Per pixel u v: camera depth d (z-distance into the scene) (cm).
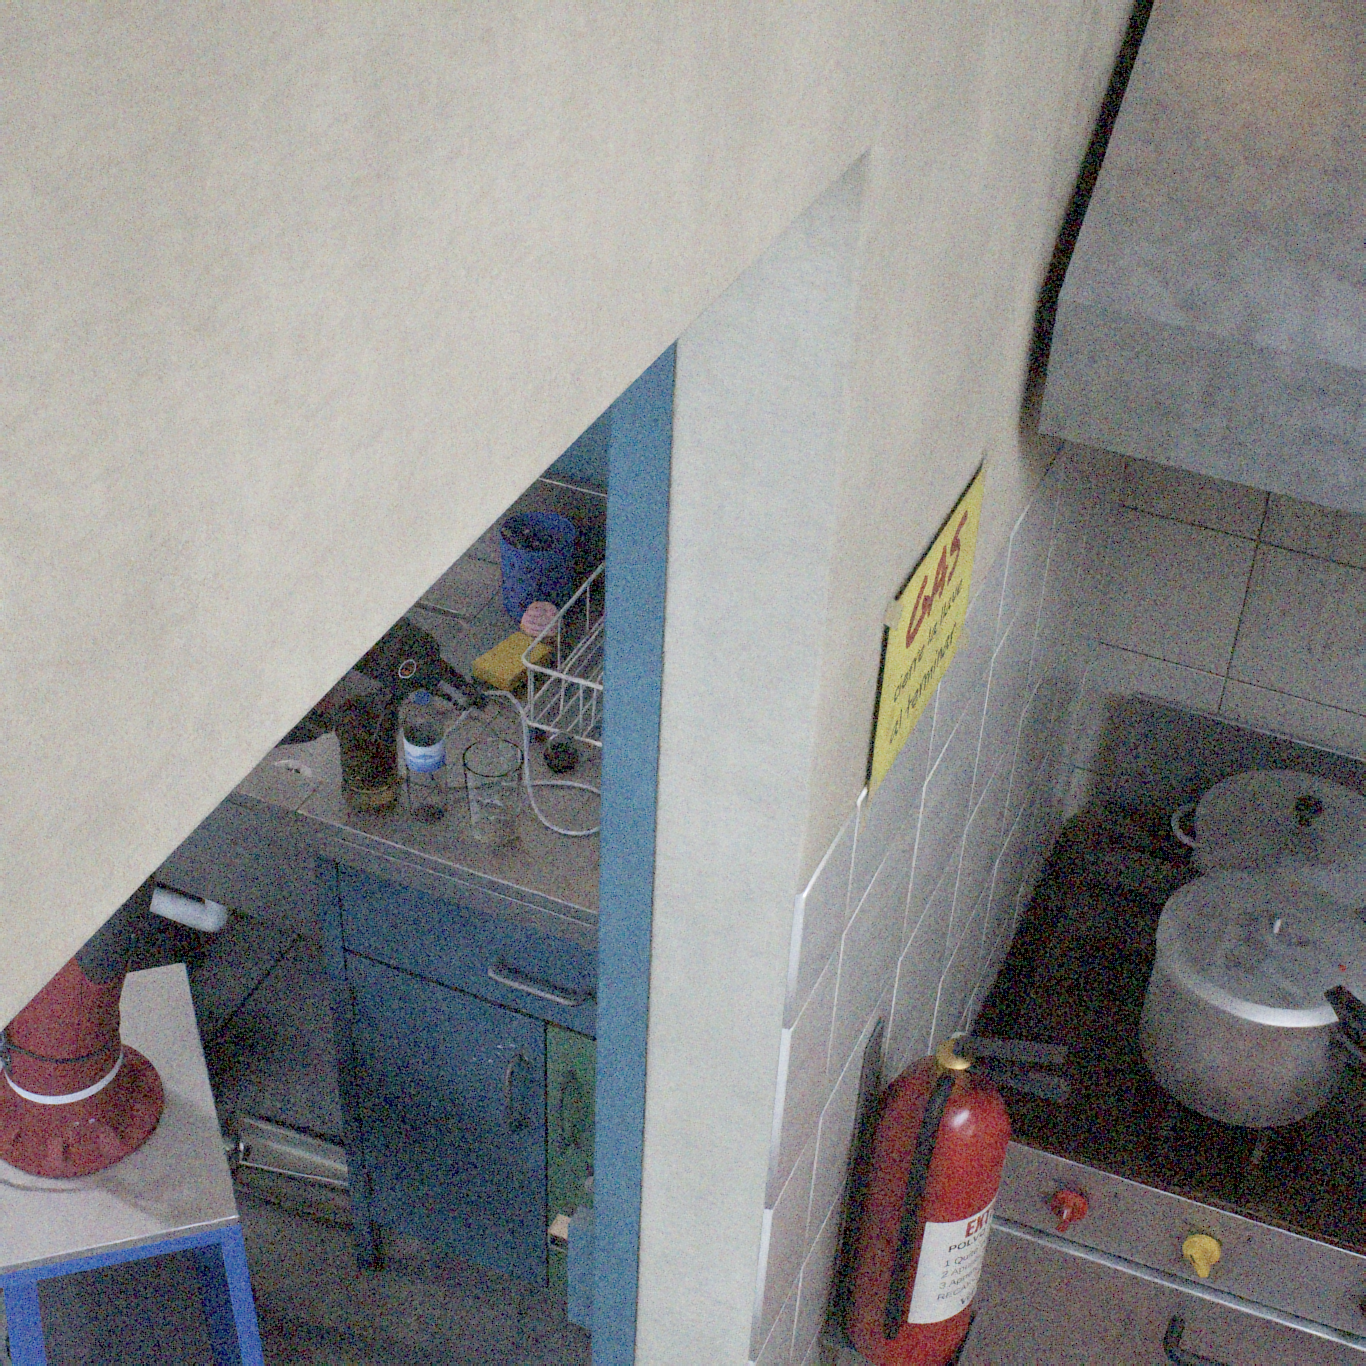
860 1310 193.6
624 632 132.4
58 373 48.3
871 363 119.0
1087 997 235.6
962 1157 176.6
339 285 59.8
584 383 79.4
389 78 59.0
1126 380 160.7
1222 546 245.8
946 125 120.7
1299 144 159.2
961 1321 193.0
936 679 161.1
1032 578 195.1
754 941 143.3
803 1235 175.4
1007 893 241.1
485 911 241.9
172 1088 233.8
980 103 127.2
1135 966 240.1
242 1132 319.0
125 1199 220.3
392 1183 284.1
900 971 184.3
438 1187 280.0
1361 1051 201.3
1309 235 156.5
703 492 124.3
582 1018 247.8
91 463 50.6
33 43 44.0
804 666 128.4
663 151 80.4
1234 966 206.2
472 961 250.4
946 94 118.8
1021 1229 225.2
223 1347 261.0
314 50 54.8
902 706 151.6
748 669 130.3
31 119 44.7
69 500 50.2
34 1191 220.3
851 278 112.4
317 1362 285.7
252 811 249.6
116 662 54.1
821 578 124.2
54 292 47.3
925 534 145.5
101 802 55.2
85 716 53.4
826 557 123.3
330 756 297.0
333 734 301.2
